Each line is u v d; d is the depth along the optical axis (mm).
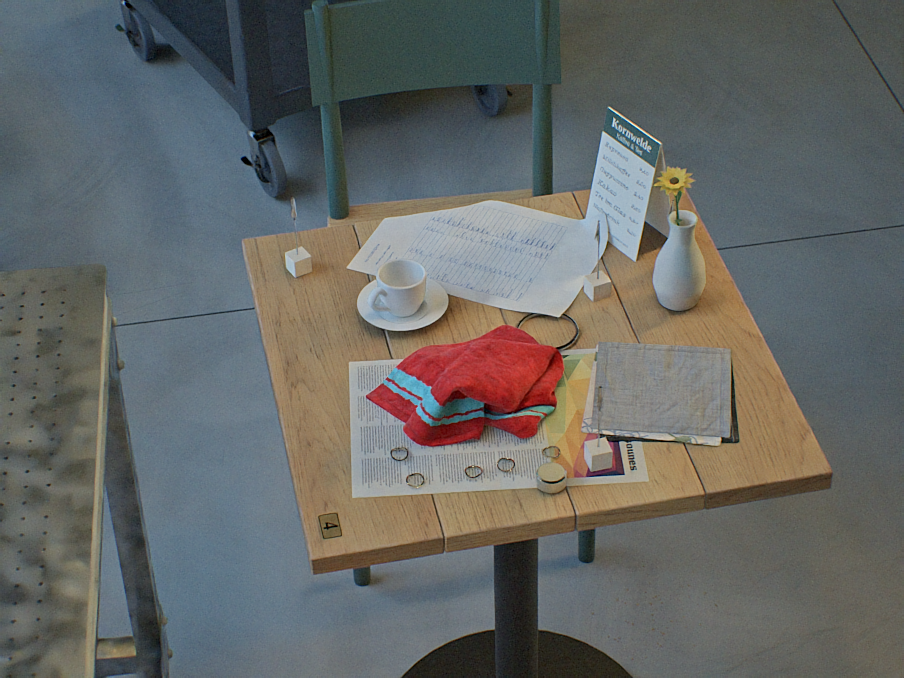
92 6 4588
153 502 3320
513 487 2255
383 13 2987
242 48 3790
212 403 3509
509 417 2316
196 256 3842
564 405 2360
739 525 3239
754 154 4050
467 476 2265
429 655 3022
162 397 3525
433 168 4047
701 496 2241
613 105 4205
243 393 3527
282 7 4175
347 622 3101
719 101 4204
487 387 2296
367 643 3066
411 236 2627
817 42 4372
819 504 3270
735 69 4298
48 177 4062
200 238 3886
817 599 3109
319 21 2962
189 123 4201
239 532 3260
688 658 3024
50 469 2231
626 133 2527
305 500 2249
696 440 2304
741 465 2272
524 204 2675
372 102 4243
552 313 2481
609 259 2577
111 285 3779
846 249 3796
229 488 3341
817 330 3614
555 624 3085
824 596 3114
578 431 2324
